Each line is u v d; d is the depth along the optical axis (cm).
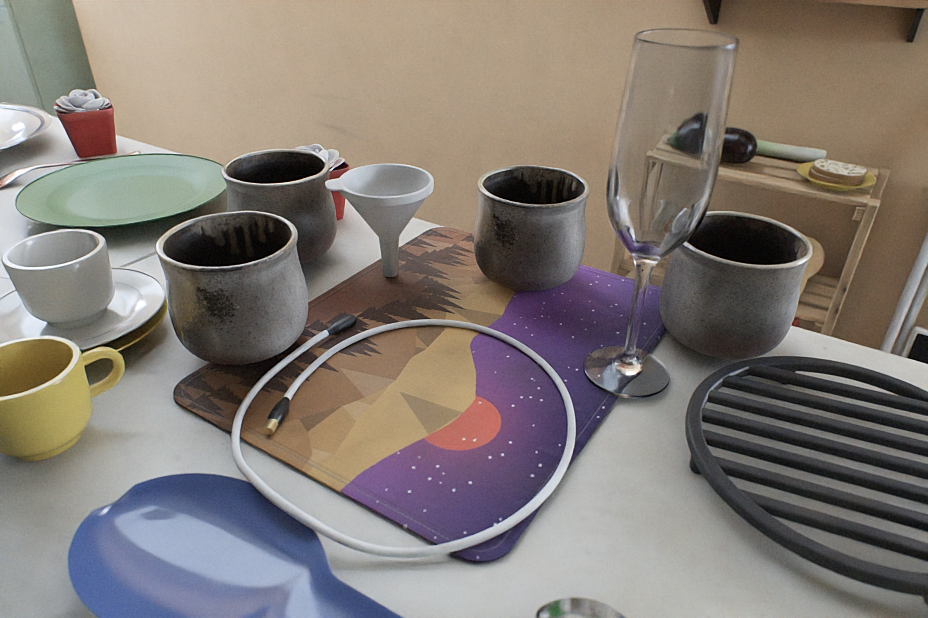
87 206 67.4
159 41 272.1
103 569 31.0
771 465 39.4
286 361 46.2
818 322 152.0
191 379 45.1
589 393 44.4
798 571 33.3
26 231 64.4
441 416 42.2
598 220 200.4
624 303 54.2
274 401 43.2
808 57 153.5
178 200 69.1
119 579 30.8
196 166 75.6
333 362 46.9
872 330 172.2
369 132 233.5
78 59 324.0
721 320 44.6
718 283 43.9
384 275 57.5
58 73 318.3
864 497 35.1
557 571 33.0
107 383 41.0
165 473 38.2
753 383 43.1
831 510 36.6
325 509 36.1
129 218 64.5
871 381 44.1
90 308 46.5
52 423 37.4
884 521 36.1
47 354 40.5
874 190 152.8
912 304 157.3
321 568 31.7
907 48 143.4
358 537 34.6
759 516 33.9
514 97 197.5
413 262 59.7
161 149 84.9
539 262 51.6
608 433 41.5
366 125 232.8
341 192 51.9
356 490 36.9
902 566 33.7
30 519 35.4
